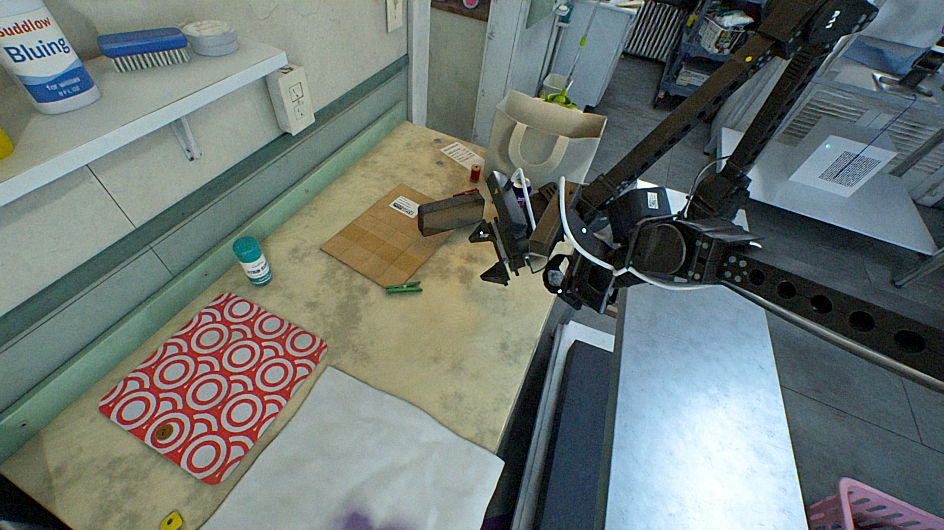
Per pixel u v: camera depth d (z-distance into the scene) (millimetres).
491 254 881
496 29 1975
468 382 680
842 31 545
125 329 631
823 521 1324
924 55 1647
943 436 1665
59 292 531
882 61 1953
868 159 2185
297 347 689
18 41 342
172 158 608
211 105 633
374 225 901
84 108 402
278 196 859
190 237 695
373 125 1072
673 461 631
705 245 380
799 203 2271
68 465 547
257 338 693
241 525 518
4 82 411
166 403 608
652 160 653
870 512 1329
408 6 1016
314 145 901
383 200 960
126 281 619
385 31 976
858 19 537
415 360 697
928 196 2762
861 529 1393
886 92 1694
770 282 338
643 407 686
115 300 615
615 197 670
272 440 592
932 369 245
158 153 586
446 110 2575
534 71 2677
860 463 1558
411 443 605
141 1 492
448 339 731
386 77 1047
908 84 1698
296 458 577
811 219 2577
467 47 2229
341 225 898
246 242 703
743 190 818
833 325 295
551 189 677
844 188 2330
